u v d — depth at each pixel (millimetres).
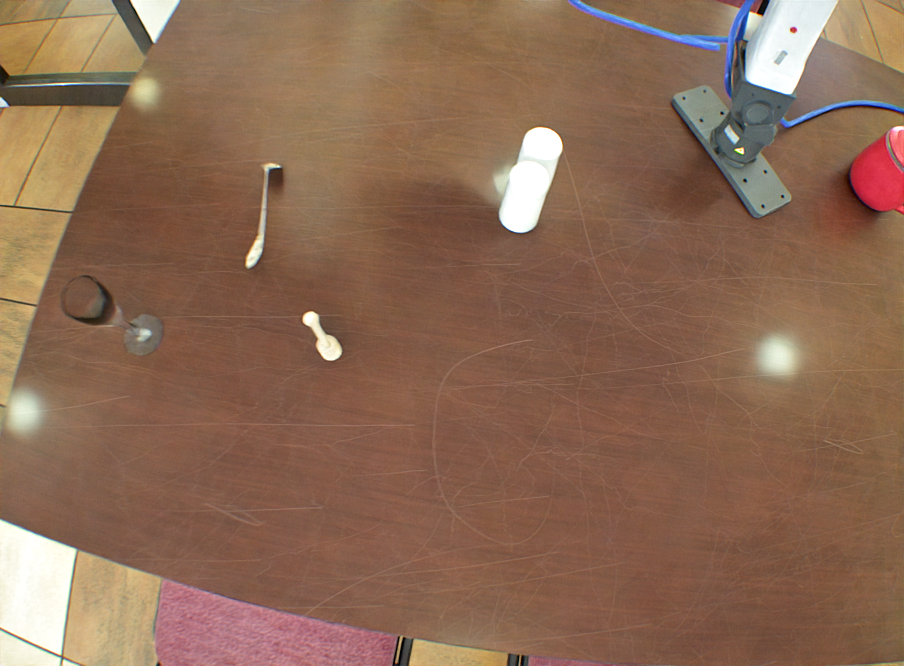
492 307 578
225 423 539
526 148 535
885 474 541
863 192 613
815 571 512
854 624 496
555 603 503
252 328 565
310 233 594
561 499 529
